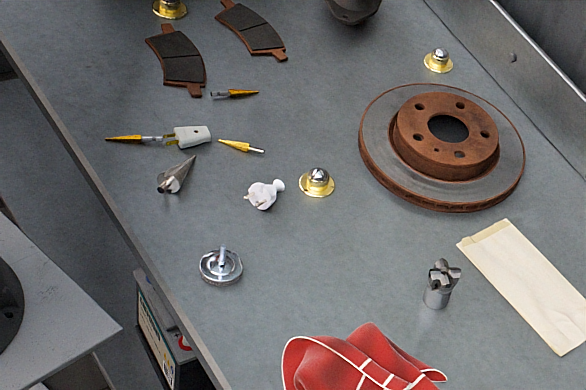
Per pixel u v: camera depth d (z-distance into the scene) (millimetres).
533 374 1231
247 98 1408
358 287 1242
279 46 1488
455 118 1508
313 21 1563
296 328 1176
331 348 1112
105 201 1232
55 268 1278
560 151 1522
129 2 1468
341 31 1567
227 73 1429
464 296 1282
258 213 1275
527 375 1227
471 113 1452
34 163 1976
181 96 1373
